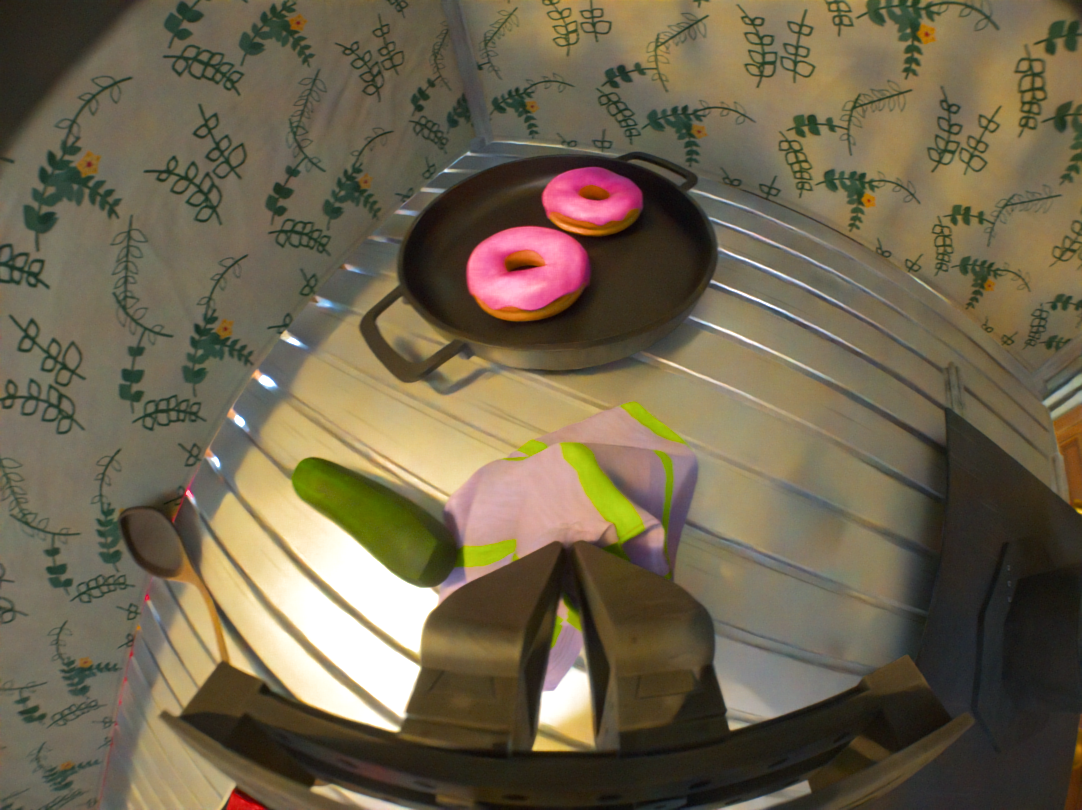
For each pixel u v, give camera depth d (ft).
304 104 0.832
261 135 0.771
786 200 1.222
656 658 0.190
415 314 1.165
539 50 1.132
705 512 0.791
